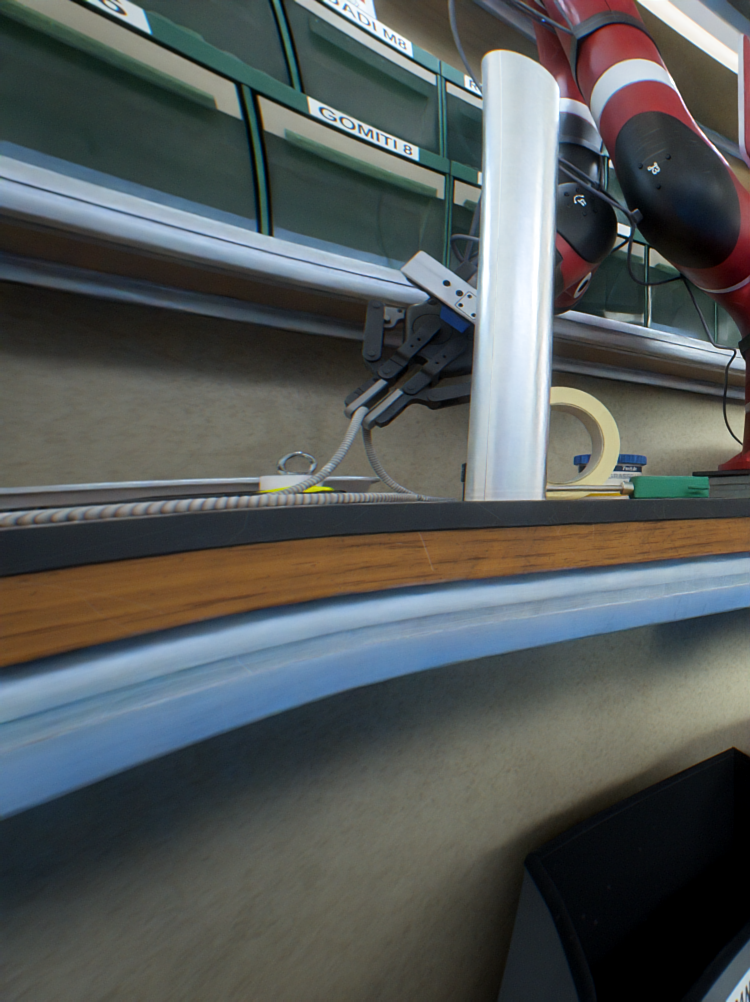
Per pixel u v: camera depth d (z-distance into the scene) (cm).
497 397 29.1
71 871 71.8
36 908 71.4
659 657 111.9
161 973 75.1
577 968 63.7
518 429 29.2
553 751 96.6
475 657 26.8
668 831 87.8
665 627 113.6
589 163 80.8
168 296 74.7
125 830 72.7
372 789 81.9
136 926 73.9
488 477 28.5
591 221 60.9
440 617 26.3
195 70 68.4
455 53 99.8
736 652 124.9
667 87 63.2
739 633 126.1
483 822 89.6
